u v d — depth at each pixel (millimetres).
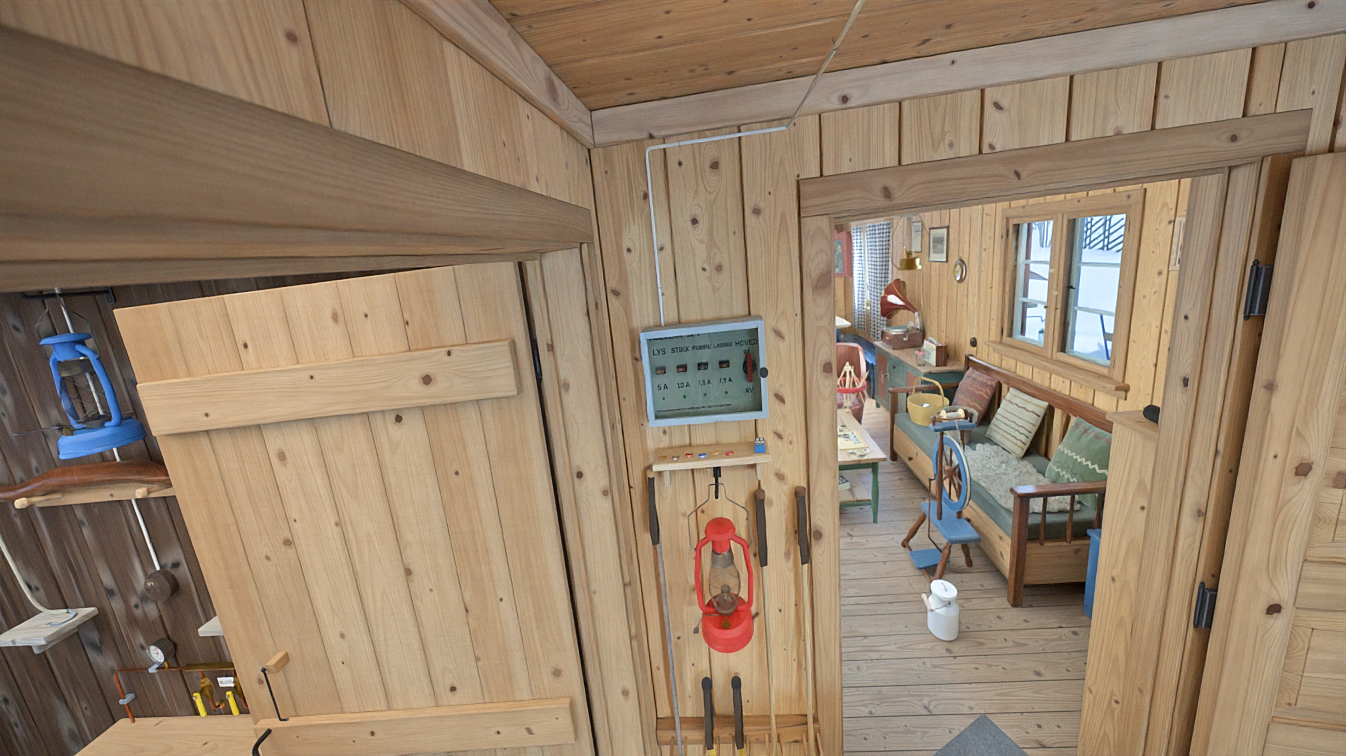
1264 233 898
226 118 232
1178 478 1073
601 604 1012
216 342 887
